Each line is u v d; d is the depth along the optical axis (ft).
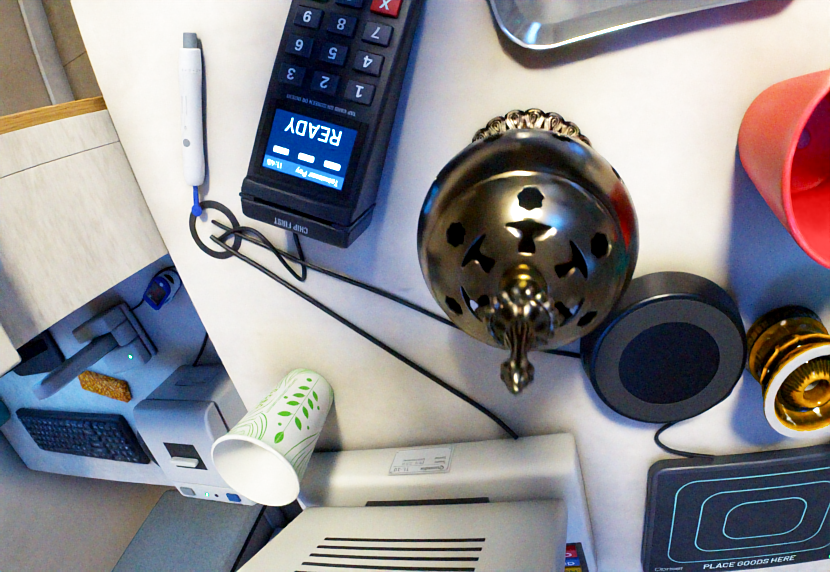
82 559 3.932
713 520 1.305
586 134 0.955
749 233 0.962
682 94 0.870
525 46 0.858
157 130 1.174
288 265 1.261
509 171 0.549
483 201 0.548
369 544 1.166
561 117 0.939
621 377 1.075
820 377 0.865
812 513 1.212
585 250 0.529
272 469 1.326
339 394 1.464
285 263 1.255
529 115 0.947
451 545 1.089
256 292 1.350
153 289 2.015
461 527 1.165
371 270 1.229
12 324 0.887
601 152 0.965
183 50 1.000
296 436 1.209
